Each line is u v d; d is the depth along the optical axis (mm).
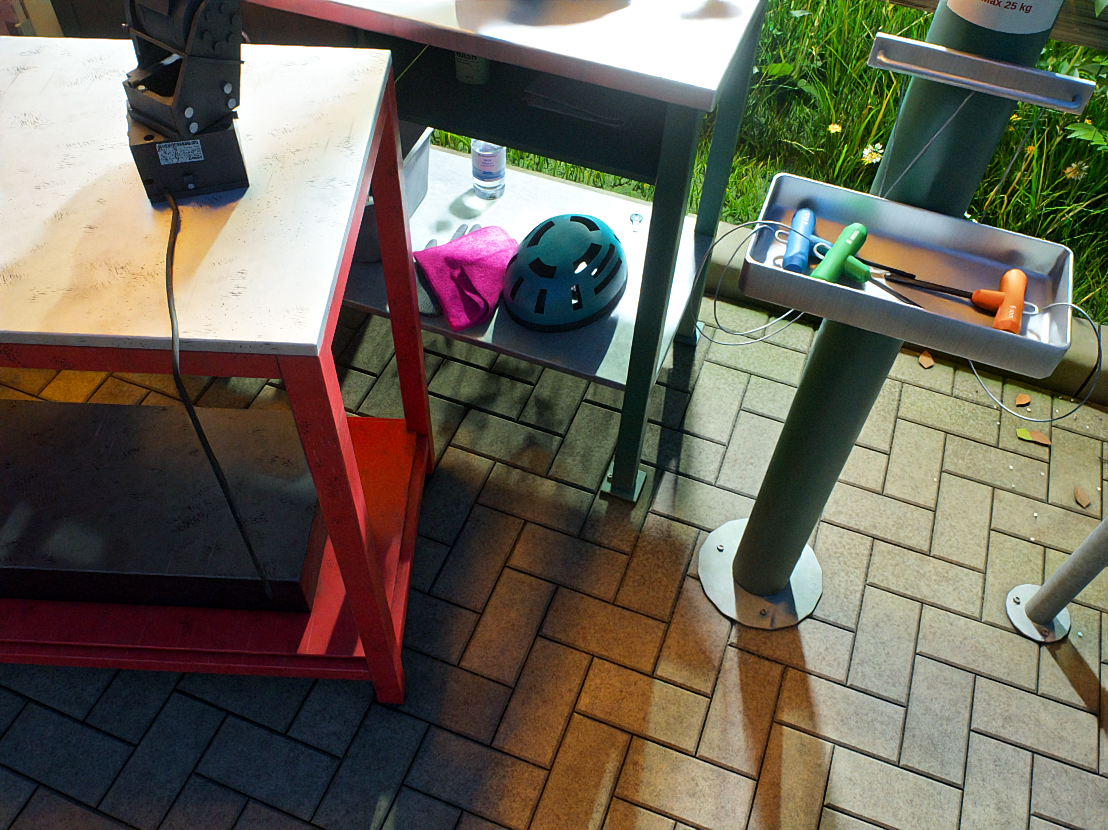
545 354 1548
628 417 1554
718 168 1630
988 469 1785
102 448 1440
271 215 899
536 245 1565
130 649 1357
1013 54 802
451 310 1585
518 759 1417
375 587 1147
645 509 1703
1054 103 789
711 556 1637
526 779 1396
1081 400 1901
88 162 942
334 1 1120
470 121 1261
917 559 1655
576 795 1384
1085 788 1411
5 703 1437
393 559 1451
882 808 1385
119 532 1349
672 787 1395
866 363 1120
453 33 1092
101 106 1003
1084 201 1954
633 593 1594
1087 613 1597
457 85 1314
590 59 1056
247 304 824
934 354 1967
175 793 1365
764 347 1963
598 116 1258
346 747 1419
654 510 1702
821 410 1207
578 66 1064
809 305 885
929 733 1458
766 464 1774
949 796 1398
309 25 1193
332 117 1002
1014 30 783
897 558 1655
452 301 1598
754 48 1446
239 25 848
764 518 1438
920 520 1706
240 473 1420
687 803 1381
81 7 1311
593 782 1396
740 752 1432
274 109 1008
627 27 1102
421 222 1745
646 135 1254
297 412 872
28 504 1373
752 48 1446
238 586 1329
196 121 858
